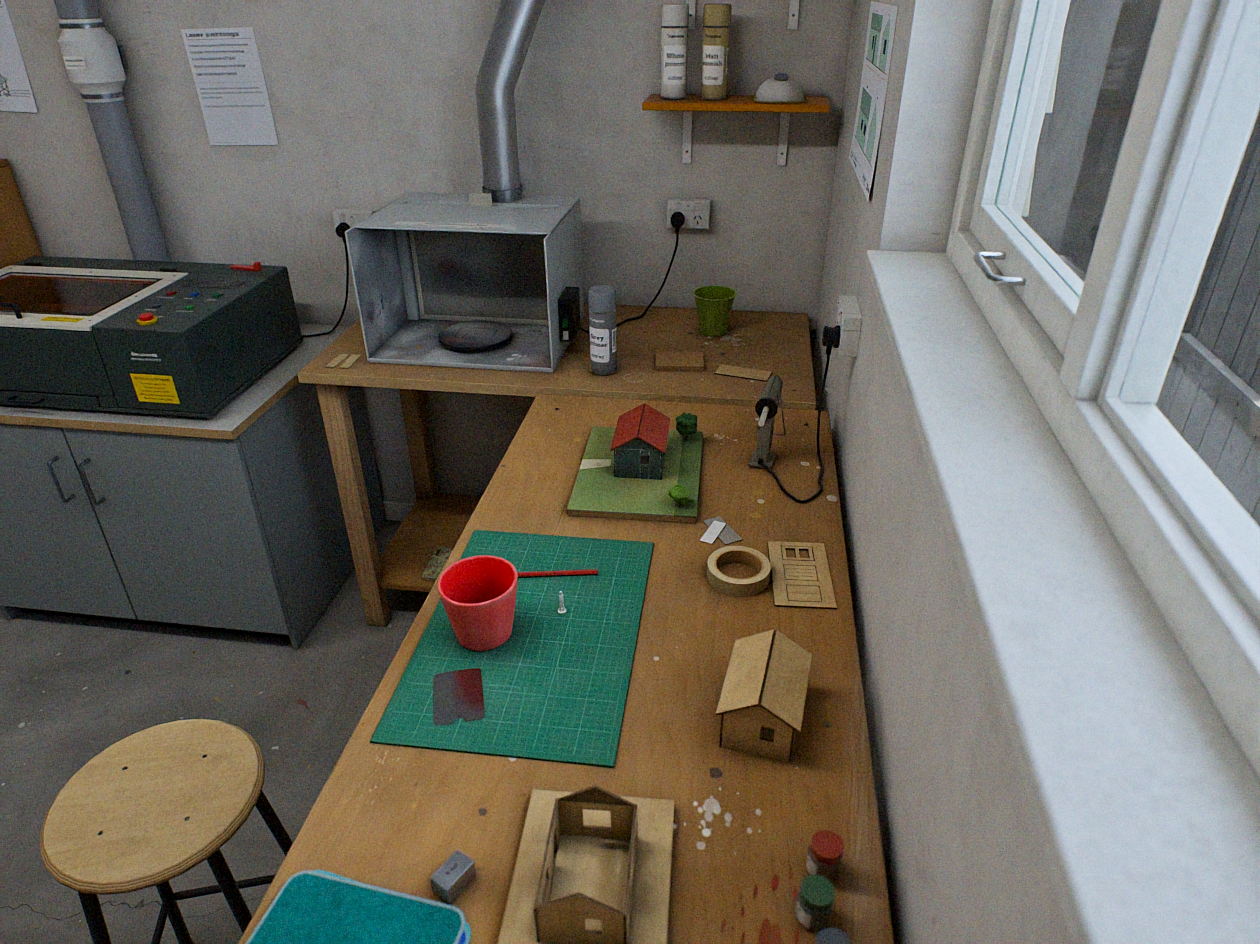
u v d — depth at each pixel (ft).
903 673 3.069
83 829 4.099
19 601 8.218
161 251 8.347
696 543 4.525
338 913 2.757
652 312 7.967
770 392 5.106
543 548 4.478
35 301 7.571
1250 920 1.318
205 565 7.602
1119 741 1.621
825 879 2.713
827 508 4.805
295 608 7.975
